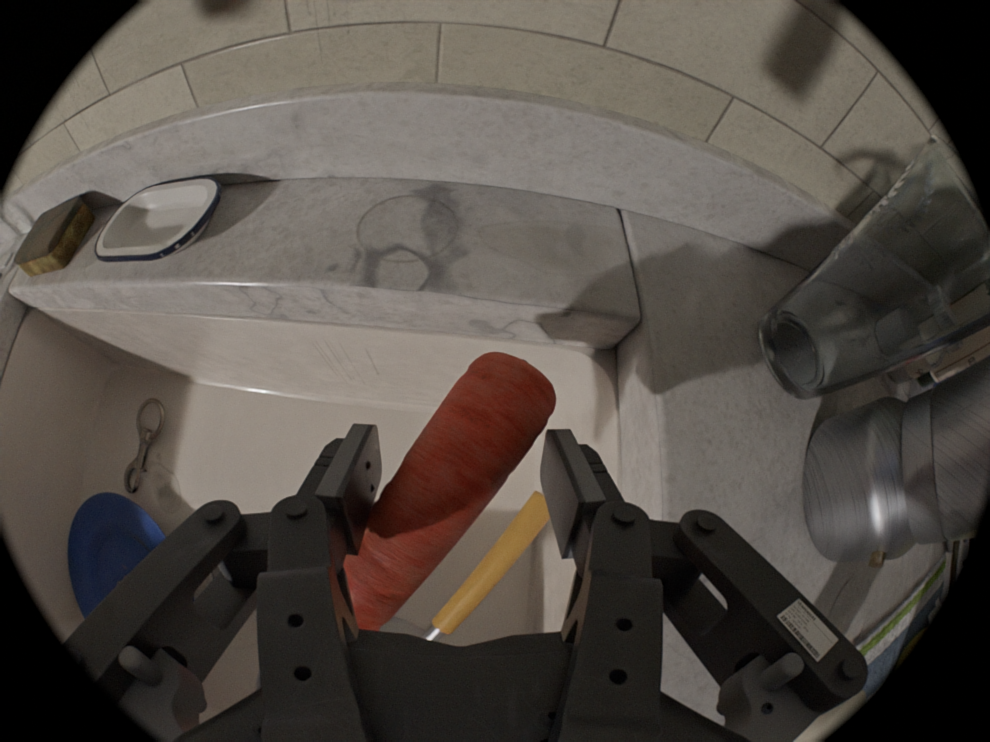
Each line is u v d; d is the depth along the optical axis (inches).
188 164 5.90
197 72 4.07
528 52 4.76
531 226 7.09
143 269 5.67
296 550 2.10
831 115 4.00
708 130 5.69
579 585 2.76
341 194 6.95
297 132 5.75
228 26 3.30
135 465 10.04
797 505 5.31
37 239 4.34
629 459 6.48
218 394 12.33
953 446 2.08
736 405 6.03
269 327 7.55
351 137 6.06
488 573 7.70
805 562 4.80
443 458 3.67
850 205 6.06
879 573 4.61
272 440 12.01
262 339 8.23
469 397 4.00
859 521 3.66
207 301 6.39
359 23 4.02
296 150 6.21
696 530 2.45
